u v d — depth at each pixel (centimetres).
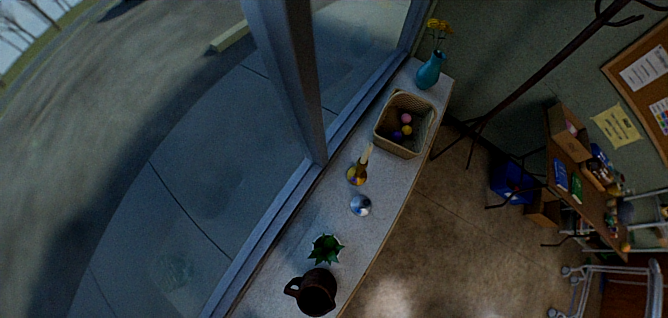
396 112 85.2
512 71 87.4
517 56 78.2
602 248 121.6
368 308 99.1
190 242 101.0
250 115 145.8
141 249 89.3
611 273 98.3
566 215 137.0
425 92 93.6
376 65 182.5
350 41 196.2
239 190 121.2
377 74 90.8
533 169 133.8
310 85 28.0
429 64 78.1
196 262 96.4
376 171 73.6
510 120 116.0
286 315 49.5
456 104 139.6
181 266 92.7
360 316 96.5
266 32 18.5
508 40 74.8
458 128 159.9
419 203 130.2
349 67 177.3
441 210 129.5
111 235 85.4
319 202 66.8
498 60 88.5
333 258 47.4
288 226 62.4
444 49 106.3
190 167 122.2
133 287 75.1
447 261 114.7
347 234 63.3
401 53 100.8
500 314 97.3
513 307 99.2
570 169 68.3
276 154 134.9
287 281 54.5
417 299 103.1
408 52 102.1
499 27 72.5
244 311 47.7
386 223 66.1
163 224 101.5
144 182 110.4
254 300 50.0
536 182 141.7
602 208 61.1
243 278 50.3
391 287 105.8
